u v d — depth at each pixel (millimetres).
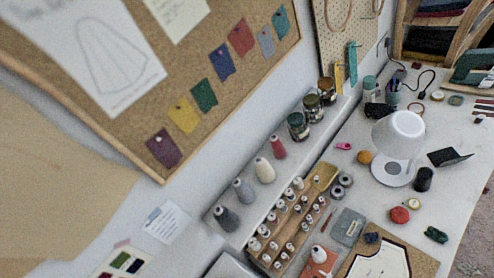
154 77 543
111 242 626
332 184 1256
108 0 431
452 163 1118
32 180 455
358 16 1102
